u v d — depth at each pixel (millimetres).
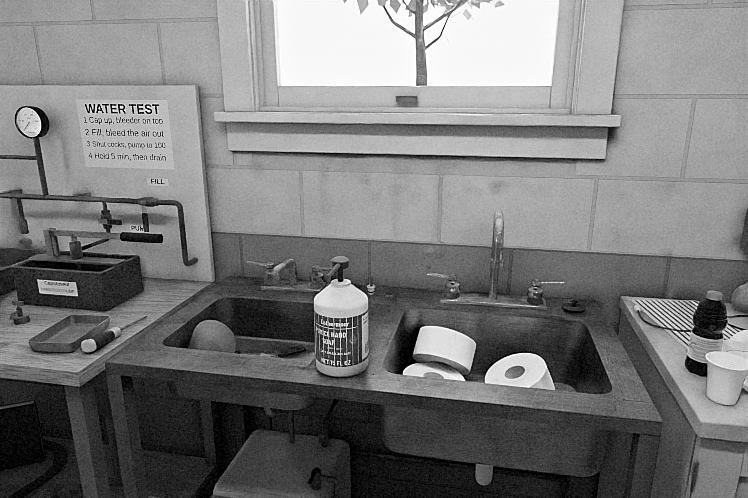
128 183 1652
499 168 1451
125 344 1289
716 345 1023
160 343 1228
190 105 1544
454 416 1088
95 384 1929
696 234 1397
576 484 1600
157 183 1631
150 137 1595
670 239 1413
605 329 1305
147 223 1580
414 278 1582
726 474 933
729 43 1270
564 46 1371
